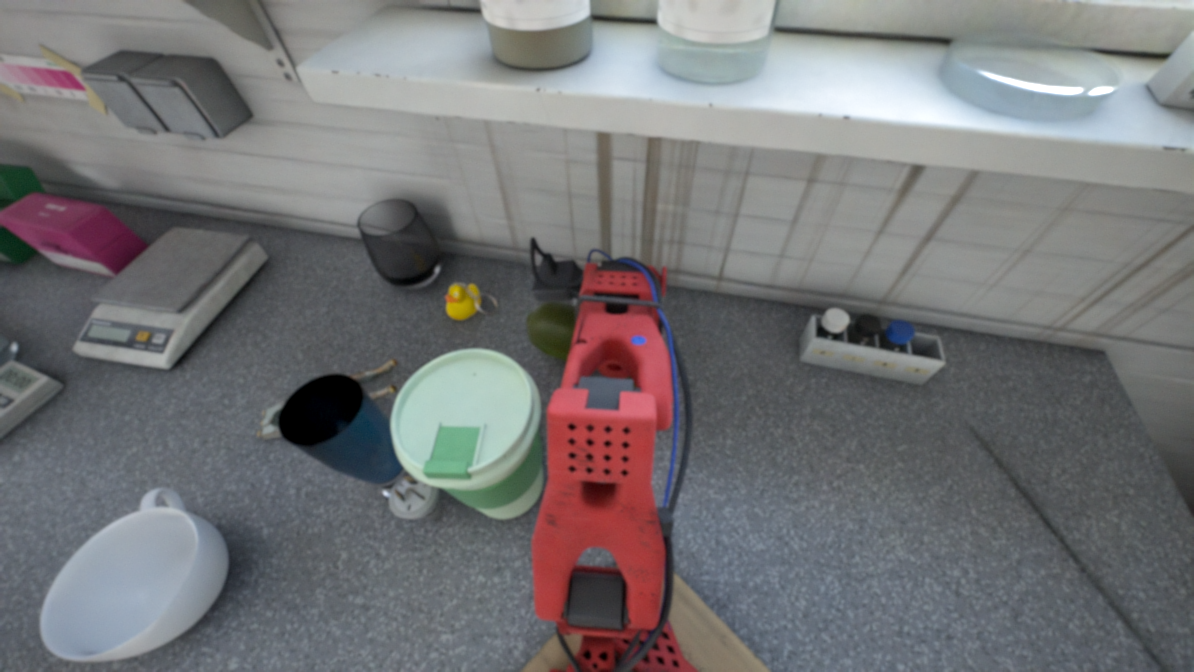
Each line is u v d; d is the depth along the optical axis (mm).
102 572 355
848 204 441
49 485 438
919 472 432
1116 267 431
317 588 381
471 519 413
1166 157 239
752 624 360
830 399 481
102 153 630
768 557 389
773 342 527
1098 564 381
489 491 317
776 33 333
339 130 509
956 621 359
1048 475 427
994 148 254
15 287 605
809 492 422
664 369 246
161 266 559
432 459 286
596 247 563
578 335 277
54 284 607
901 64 298
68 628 324
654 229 519
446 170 519
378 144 511
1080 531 397
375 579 384
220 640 359
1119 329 486
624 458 208
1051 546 390
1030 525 401
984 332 532
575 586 250
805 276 525
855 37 326
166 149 594
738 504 417
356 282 599
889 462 438
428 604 372
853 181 422
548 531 223
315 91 324
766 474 433
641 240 539
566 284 372
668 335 286
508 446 284
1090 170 252
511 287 588
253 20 416
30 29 490
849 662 344
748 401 481
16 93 570
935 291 501
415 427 303
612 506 217
